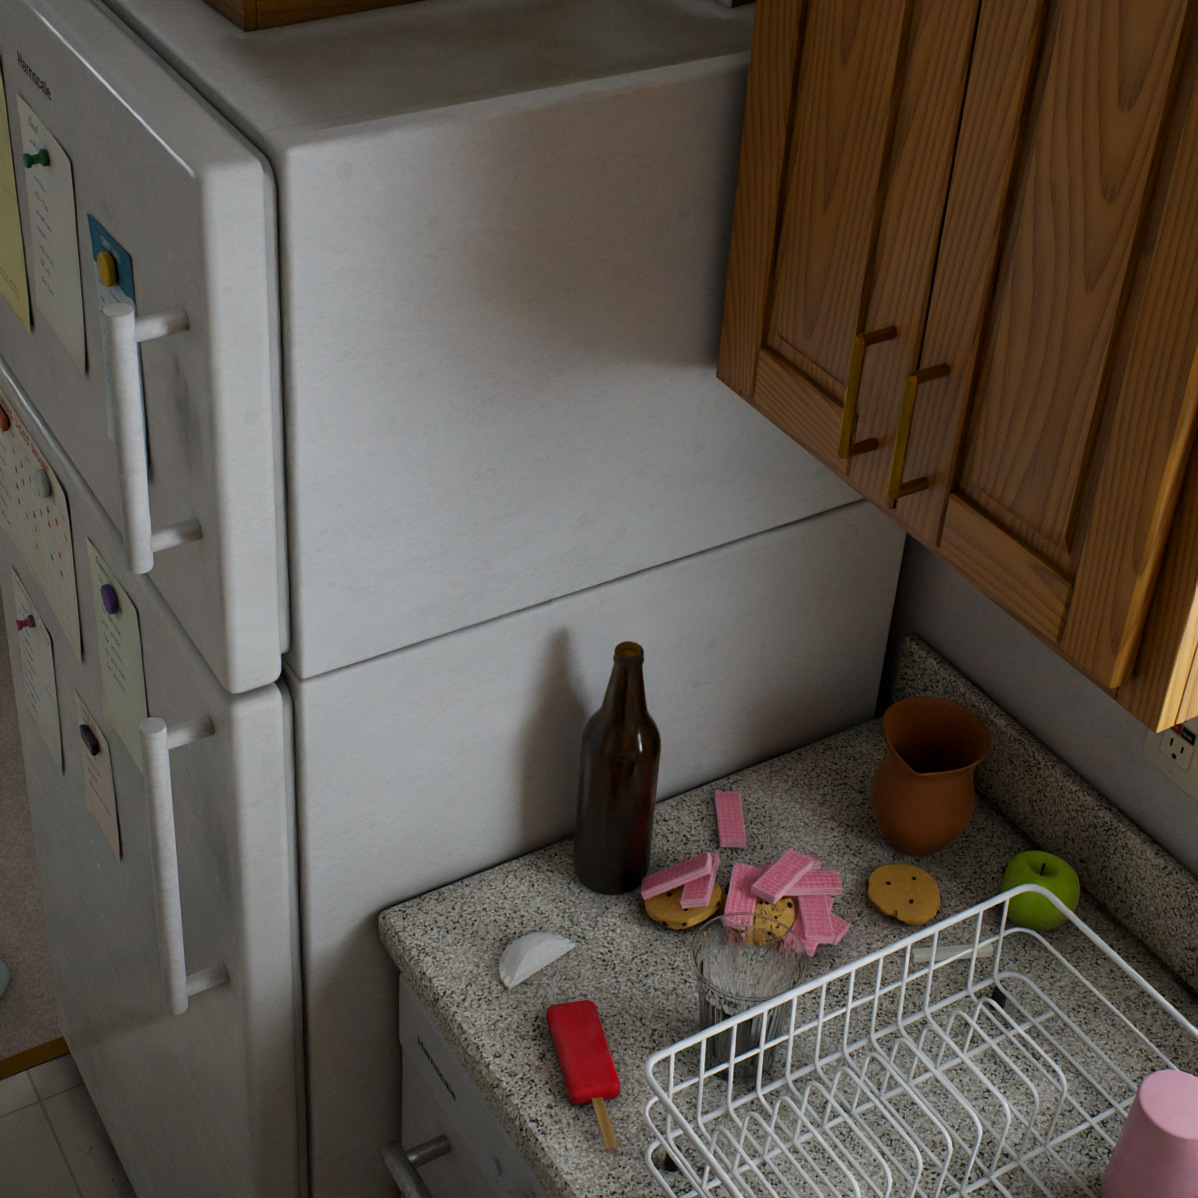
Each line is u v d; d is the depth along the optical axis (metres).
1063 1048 1.684
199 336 1.407
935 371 1.350
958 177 1.299
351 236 1.413
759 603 1.867
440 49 1.525
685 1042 1.514
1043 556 1.328
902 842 1.851
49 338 1.806
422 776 1.737
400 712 1.683
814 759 1.987
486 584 1.661
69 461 1.878
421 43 1.534
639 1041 1.669
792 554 1.857
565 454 1.634
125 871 2.078
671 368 1.650
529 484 1.629
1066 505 1.287
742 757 1.974
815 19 1.396
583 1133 1.586
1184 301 1.151
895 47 1.327
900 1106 1.624
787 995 1.559
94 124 1.512
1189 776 1.705
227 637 1.543
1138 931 1.791
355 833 1.728
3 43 1.696
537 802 1.839
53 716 2.214
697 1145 1.434
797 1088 1.635
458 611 1.659
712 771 1.959
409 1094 1.884
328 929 1.772
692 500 1.745
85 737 2.044
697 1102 1.560
